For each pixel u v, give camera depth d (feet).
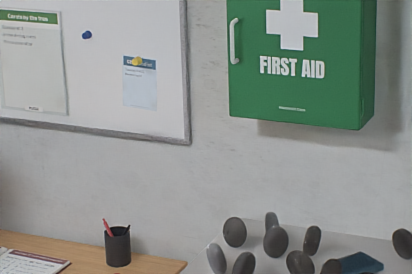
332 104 8.383
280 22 8.342
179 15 9.121
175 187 9.749
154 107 9.519
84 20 9.533
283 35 8.367
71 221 10.377
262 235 9.170
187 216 9.797
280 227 8.727
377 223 9.020
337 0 8.092
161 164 9.732
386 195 8.903
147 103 9.536
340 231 9.190
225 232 8.960
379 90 8.631
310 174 9.134
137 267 9.767
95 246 10.218
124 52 9.467
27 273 9.638
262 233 9.208
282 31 8.359
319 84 8.375
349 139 8.879
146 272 9.666
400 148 8.717
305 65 8.371
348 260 8.542
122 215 10.099
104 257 9.985
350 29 8.123
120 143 9.845
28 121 10.130
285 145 9.144
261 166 9.307
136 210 10.013
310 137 9.022
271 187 9.333
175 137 9.531
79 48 9.650
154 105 9.513
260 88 8.599
